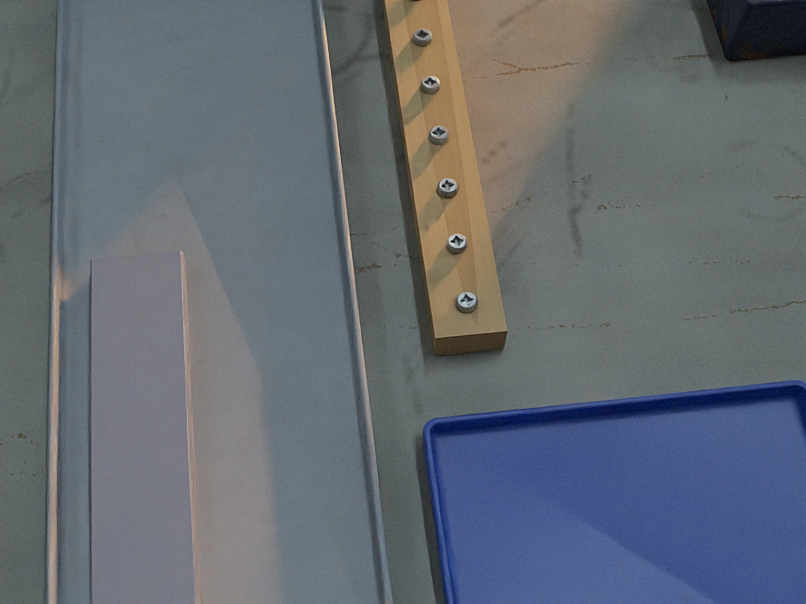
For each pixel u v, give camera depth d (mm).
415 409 485
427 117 529
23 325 503
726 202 531
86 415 478
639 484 464
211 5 580
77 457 470
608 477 465
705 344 498
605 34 577
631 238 522
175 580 437
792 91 560
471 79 564
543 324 503
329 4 586
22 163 543
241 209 524
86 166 536
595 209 529
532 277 513
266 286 506
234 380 486
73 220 522
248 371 487
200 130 545
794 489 463
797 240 522
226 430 475
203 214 523
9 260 518
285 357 490
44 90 562
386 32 577
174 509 450
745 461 468
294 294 504
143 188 530
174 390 473
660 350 497
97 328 486
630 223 526
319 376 486
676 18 581
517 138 548
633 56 570
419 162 518
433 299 486
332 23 581
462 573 448
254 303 502
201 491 463
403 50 547
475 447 471
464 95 535
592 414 475
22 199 533
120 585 436
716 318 504
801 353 496
